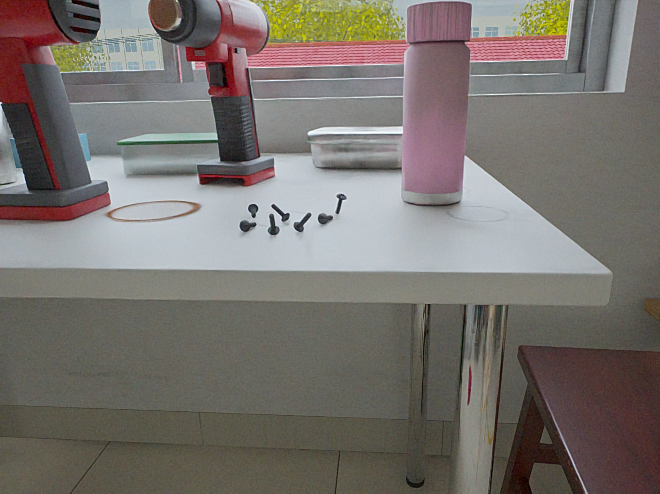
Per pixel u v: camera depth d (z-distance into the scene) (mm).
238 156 685
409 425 1089
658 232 1012
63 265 374
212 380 1214
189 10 531
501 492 936
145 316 1175
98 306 1178
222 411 1240
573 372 761
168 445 1279
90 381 1246
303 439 1243
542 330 1100
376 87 1058
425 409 1069
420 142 513
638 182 986
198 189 650
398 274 347
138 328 1187
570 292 339
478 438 440
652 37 906
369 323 1131
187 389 1228
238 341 1174
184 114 1021
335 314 1131
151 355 1207
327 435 1233
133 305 1169
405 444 1221
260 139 1024
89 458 1239
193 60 604
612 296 1062
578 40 1028
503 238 415
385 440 1223
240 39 634
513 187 1010
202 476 1173
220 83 634
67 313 1191
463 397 435
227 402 1230
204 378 1214
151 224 483
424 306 989
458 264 357
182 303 1156
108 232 459
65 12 451
